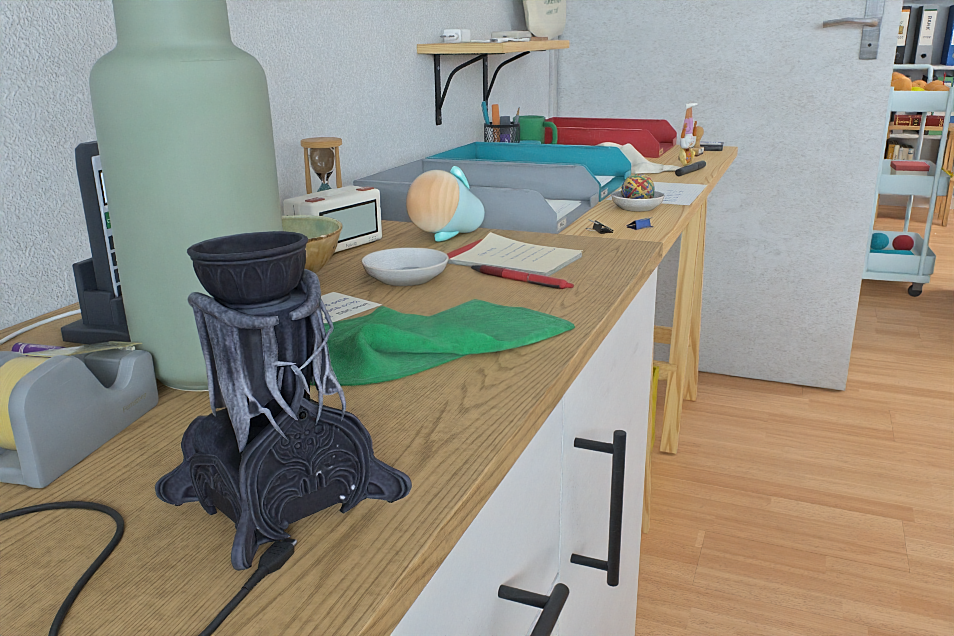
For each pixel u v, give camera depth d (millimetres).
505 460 554
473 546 525
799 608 1481
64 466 521
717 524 1737
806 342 2347
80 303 741
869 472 1930
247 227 605
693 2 2183
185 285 595
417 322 752
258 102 598
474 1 1789
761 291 2351
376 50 1423
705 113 2259
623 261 987
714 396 2345
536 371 670
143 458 541
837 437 2098
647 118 2324
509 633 625
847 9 2051
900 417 2200
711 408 2271
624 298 874
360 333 686
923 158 4936
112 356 595
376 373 659
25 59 801
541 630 541
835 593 1519
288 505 441
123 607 399
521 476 607
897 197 4799
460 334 706
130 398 584
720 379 2458
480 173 1491
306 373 452
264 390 425
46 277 851
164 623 388
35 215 831
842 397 2325
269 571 420
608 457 913
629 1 2245
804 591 1526
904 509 1780
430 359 691
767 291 2345
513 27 2028
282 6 1166
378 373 659
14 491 504
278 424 423
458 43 1526
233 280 414
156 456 543
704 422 2190
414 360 689
